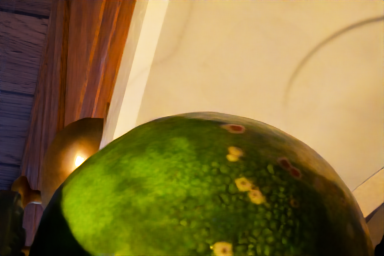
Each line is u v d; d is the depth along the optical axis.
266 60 0.330
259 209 0.135
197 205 0.134
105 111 0.531
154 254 0.132
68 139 0.531
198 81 0.333
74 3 0.911
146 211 0.134
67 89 0.843
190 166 0.137
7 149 1.530
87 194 0.140
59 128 0.863
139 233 0.133
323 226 0.139
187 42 0.323
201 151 0.139
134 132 0.147
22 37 1.409
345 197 0.146
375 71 0.337
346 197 0.147
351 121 0.349
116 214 0.136
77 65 0.784
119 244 0.134
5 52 1.422
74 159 0.527
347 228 0.143
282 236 0.134
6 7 1.377
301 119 0.347
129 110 0.341
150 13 0.320
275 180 0.138
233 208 0.134
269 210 0.135
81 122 0.533
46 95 1.074
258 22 0.321
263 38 0.325
